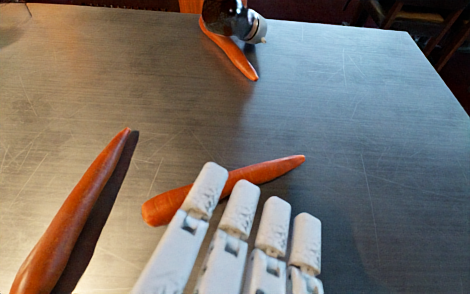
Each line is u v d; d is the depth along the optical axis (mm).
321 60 362
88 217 203
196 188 103
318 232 116
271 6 2400
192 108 286
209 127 270
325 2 2546
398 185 242
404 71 361
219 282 78
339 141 271
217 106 290
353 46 392
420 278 191
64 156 236
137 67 324
